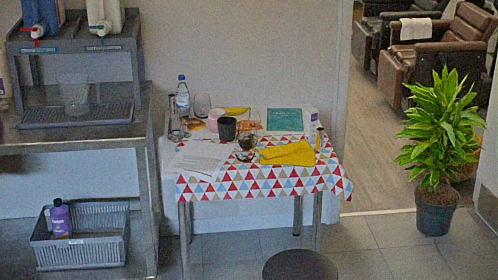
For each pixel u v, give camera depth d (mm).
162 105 2954
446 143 2932
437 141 3004
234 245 3191
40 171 3009
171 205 3197
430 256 3125
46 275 2659
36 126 2389
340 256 3118
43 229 2825
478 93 4547
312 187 2515
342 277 2971
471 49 4304
